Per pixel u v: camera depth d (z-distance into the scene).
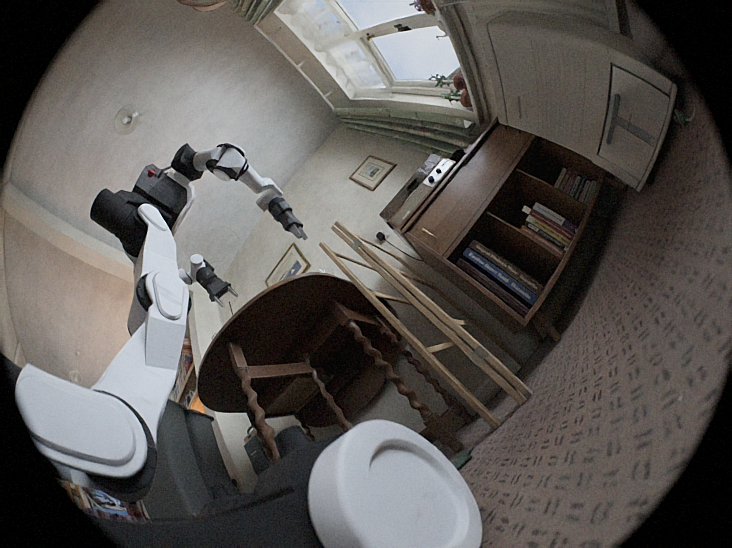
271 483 0.150
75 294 1.097
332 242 1.664
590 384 0.187
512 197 0.900
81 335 1.244
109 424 0.089
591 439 0.102
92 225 1.098
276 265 1.915
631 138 0.191
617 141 0.233
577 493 0.058
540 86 0.306
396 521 0.102
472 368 0.914
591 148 0.319
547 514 0.063
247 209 2.305
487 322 0.954
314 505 0.105
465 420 0.751
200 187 1.825
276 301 0.730
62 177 0.585
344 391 1.148
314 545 0.079
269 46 1.359
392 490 0.137
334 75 1.545
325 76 1.599
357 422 1.083
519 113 0.432
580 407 0.170
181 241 1.964
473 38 0.551
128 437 0.101
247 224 2.404
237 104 1.583
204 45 0.991
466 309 1.029
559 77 0.244
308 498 0.114
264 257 2.107
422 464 0.195
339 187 1.867
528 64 0.278
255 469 0.938
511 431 0.322
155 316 0.284
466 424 0.770
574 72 0.203
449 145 1.231
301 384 1.011
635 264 0.228
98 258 1.172
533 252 0.720
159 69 0.864
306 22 0.973
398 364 1.104
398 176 1.563
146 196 0.532
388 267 0.734
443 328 0.579
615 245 0.423
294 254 1.837
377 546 0.067
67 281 0.967
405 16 0.693
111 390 0.140
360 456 0.148
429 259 0.980
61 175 0.565
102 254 1.198
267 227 2.289
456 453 0.489
